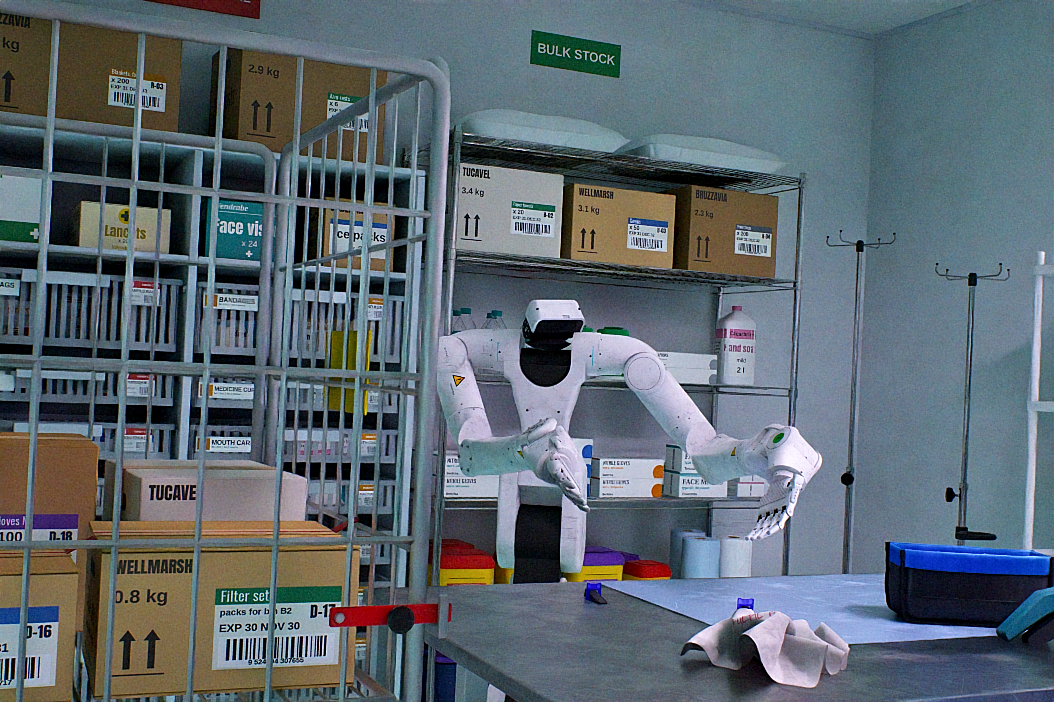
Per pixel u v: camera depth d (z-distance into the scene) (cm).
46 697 135.5
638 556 432.3
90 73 333.6
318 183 394.1
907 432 472.7
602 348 286.3
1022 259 425.8
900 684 177.3
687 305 464.6
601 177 448.9
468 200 377.7
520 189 384.7
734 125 472.8
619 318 452.5
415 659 143.2
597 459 400.4
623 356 285.4
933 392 461.3
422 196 369.1
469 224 377.9
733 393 411.4
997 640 212.4
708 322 468.6
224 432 389.6
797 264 422.5
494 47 430.9
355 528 170.3
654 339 458.7
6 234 326.0
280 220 217.3
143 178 378.8
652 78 457.5
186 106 387.3
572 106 443.8
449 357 289.3
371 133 141.2
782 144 482.2
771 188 480.2
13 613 134.0
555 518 291.7
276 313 217.1
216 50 391.0
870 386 493.1
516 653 185.0
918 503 465.5
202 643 143.4
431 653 367.4
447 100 144.4
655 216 406.2
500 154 405.3
